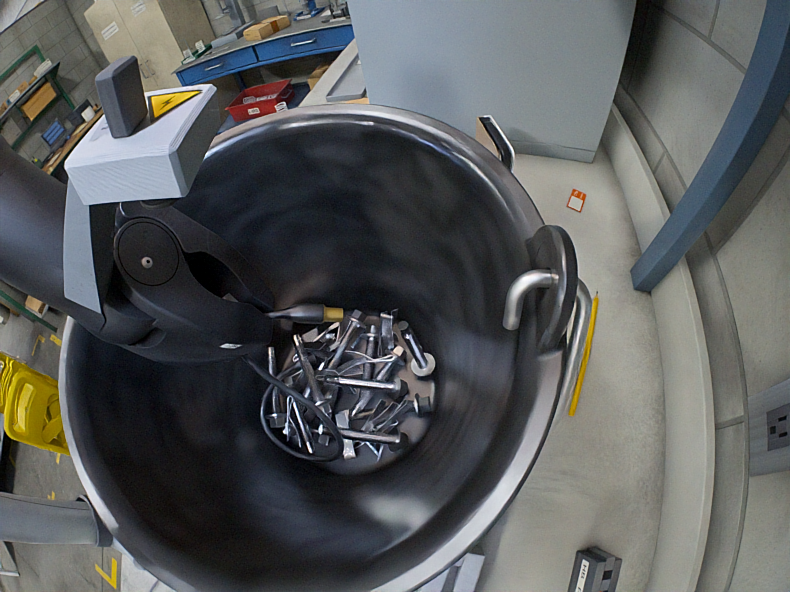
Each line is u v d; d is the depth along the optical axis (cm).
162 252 14.5
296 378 38.3
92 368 15.3
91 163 5.0
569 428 31.7
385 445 33.2
